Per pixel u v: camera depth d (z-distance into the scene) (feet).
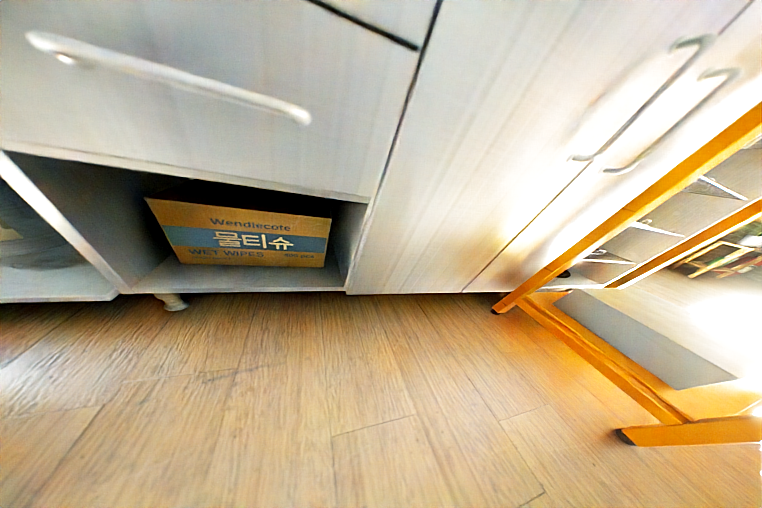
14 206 1.184
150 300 1.573
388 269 1.552
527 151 1.051
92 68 0.563
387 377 1.431
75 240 0.953
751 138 1.091
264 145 0.784
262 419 1.076
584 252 1.673
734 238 7.257
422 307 2.230
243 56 0.606
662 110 1.043
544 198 1.340
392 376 1.446
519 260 1.886
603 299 1.750
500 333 2.124
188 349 1.312
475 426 1.272
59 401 0.973
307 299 1.956
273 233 1.506
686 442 1.156
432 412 1.291
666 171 1.402
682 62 0.889
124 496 0.781
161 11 0.520
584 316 1.807
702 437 1.111
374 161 0.920
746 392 1.487
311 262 1.818
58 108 0.603
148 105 0.638
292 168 0.867
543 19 0.688
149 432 0.946
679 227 2.407
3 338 1.149
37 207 0.825
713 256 8.315
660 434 1.239
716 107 1.100
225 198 1.421
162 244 1.499
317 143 0.818
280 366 1.340
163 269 1.440
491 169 1.085
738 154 2.097
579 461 1.221
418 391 1.392
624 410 1.611
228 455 0.934
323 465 0.972
